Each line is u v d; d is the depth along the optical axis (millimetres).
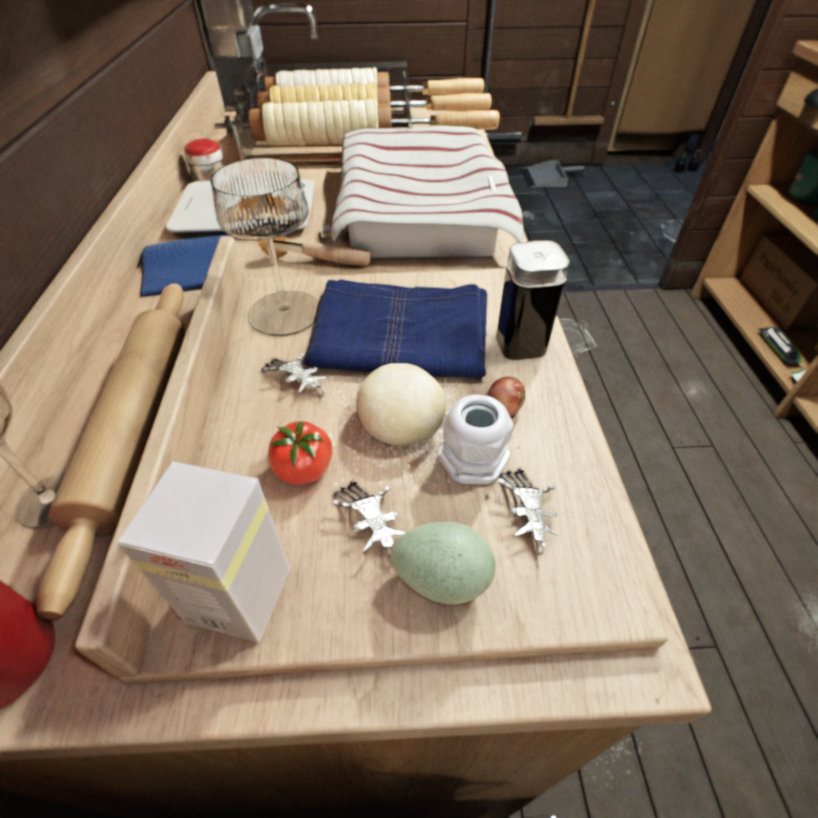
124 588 348
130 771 435
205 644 377
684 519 1466
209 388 536
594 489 467
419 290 670
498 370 574
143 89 834
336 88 1008
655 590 422
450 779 554
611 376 1864
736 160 1828
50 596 380
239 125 943
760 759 1080
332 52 1537
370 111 939
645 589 404
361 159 844
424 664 384
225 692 372
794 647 1230
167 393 464
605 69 2739
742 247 2011
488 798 700
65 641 396
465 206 735
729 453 1625
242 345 604
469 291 644
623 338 2006
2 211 518
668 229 2578
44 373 542
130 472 462
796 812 1021
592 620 388
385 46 1532
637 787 1048
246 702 367
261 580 359
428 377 503
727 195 1924
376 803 683
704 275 2098
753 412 1742
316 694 371
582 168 2947
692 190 2870
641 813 1020
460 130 923
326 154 1026
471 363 553
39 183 575
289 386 558
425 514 450
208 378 534
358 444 503
